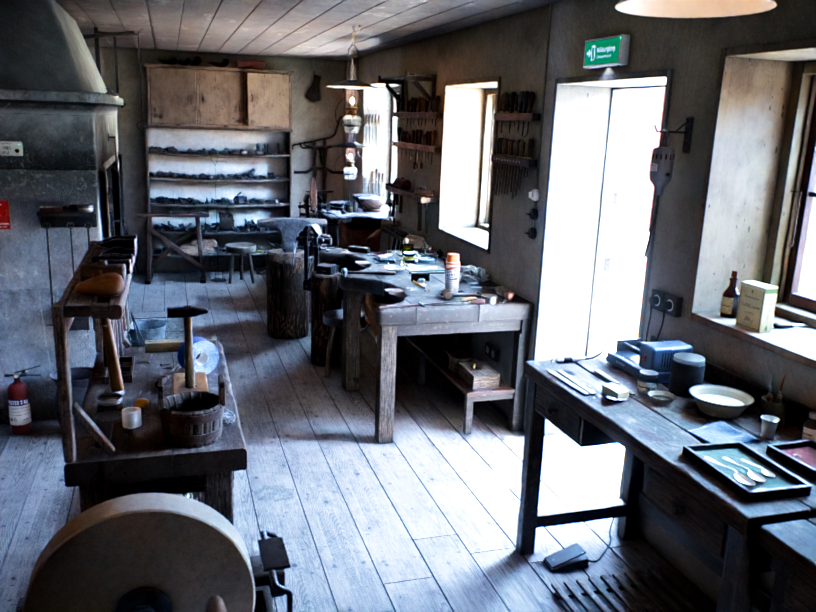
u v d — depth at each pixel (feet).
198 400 7.753
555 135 13.463
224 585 5.312
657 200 10.090
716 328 9.571
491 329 14.433
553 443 14.597
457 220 19.460
